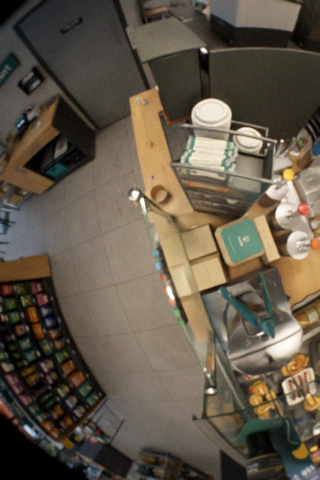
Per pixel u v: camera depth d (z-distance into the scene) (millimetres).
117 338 1496
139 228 1716
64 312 1525
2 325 576
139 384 1372
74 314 1528
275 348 339
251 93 413
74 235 1705
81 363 1325
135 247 1682
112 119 1904
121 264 1651
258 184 398
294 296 703
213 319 583
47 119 979
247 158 410
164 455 834
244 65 305
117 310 1561
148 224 1722
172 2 1274
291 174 512
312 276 717
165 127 712
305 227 754
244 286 599
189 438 1122
